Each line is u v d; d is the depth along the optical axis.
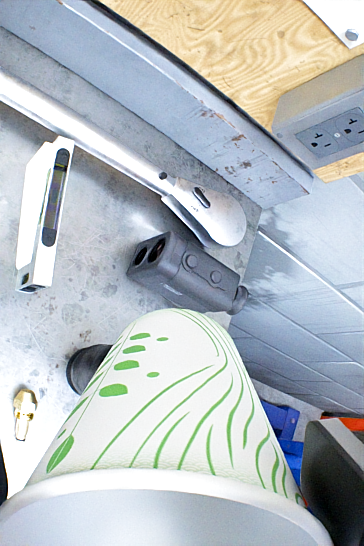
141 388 0.106
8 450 0.340
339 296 0.795
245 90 0.401
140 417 0.091
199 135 0.474
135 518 0.134
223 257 0.515
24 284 0.344
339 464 0.079
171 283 0.406
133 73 0.413
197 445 0.082
